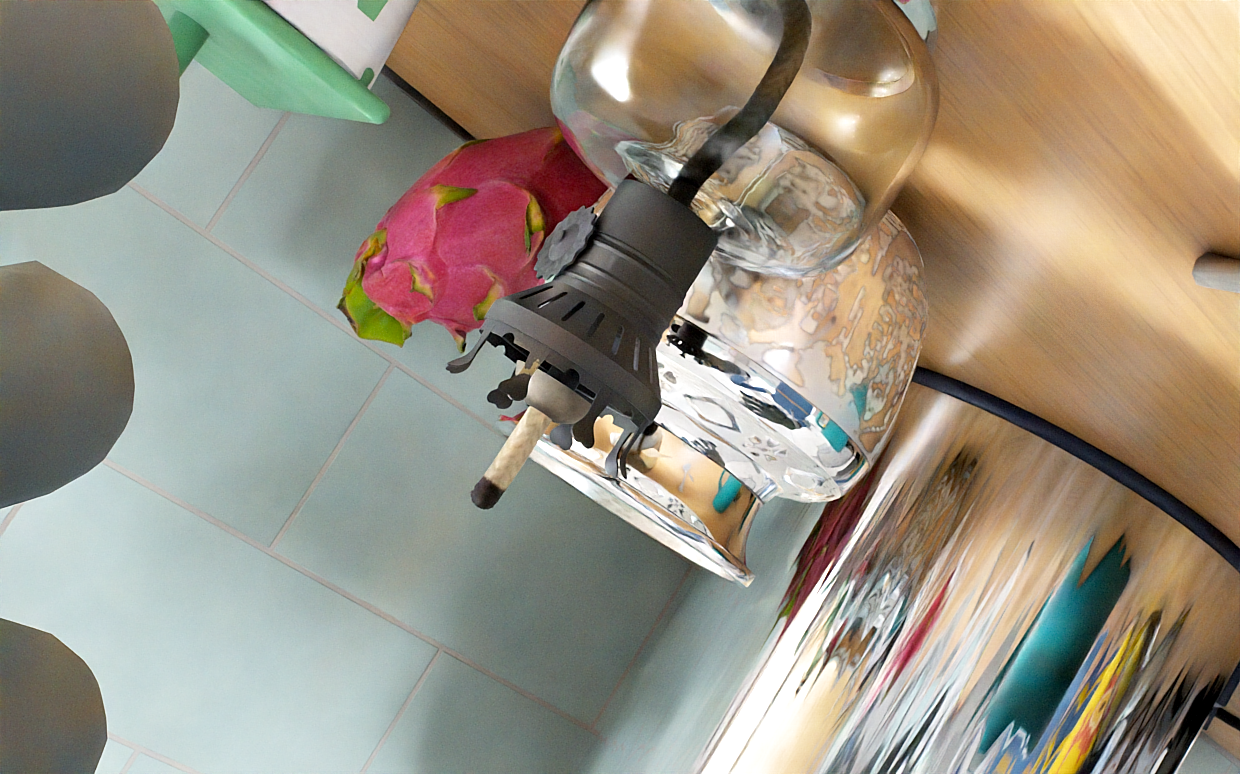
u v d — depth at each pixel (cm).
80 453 13.6
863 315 35.1
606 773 52.6
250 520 59.0
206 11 34.2
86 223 53.5
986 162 32.6
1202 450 42.2
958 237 37.9
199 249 55.7
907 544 48.9
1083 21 25.0
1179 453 43.7
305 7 33.1
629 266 27.1
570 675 68.5
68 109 10.9
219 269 56.3
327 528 60.8
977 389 50.0
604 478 34.7
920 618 47.9
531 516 65.7
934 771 46.7
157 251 55.0
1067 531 47.8
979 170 33.2
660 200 27.3
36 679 13.7
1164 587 48.2
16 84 10.5
